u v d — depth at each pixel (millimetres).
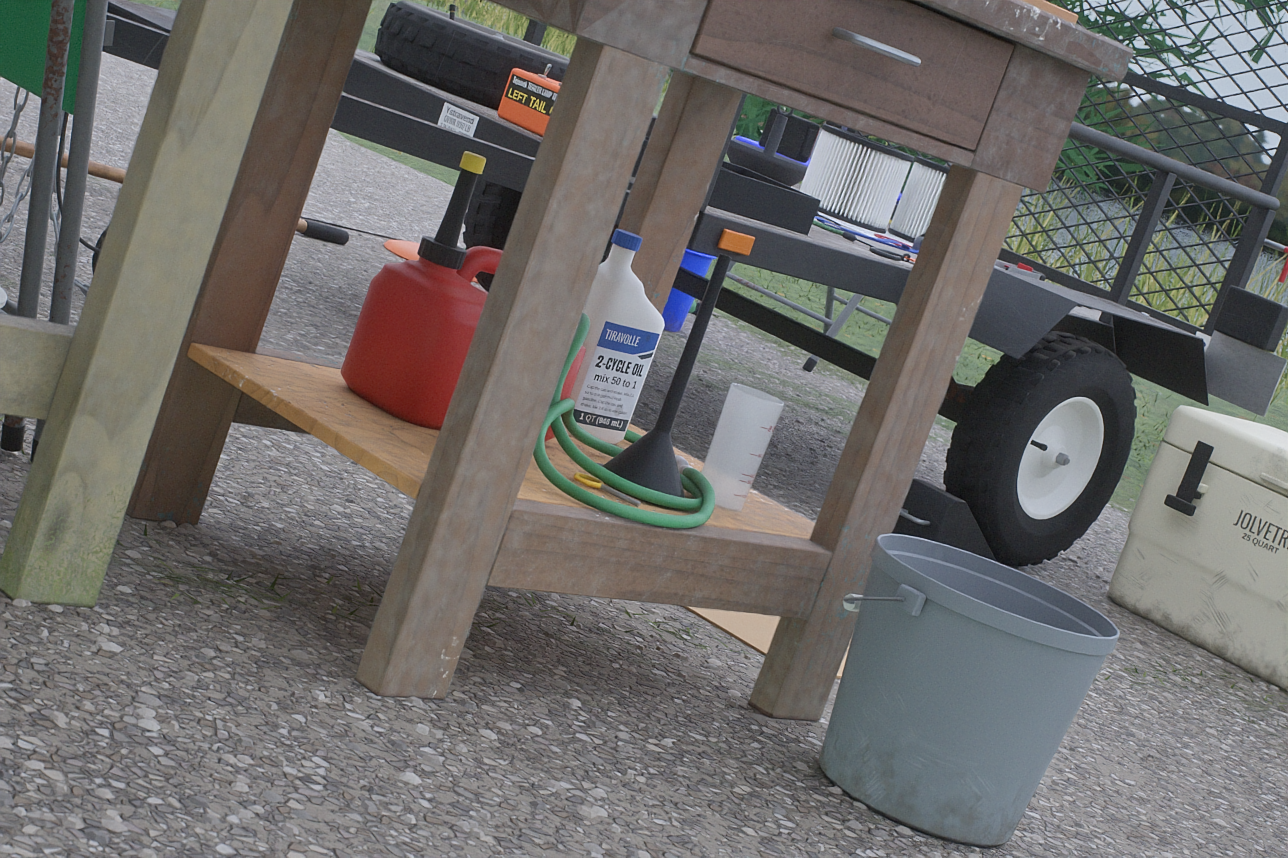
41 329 2230
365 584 2736
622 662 2803
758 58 2396
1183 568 4257
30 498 2259
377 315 2642
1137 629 4184
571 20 2236
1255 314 4700
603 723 2546
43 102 2607
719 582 2649
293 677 2333
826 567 2768
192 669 2252
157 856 1821
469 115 4055
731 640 3087
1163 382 4525
